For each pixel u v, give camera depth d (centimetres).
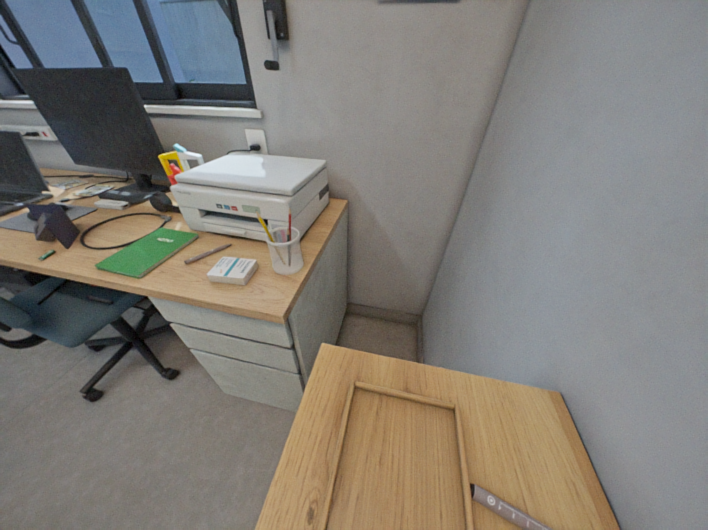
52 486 81.1
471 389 29.2
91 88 72.2
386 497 21.1
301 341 65.5
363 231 107.4
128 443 91.7
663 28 23.0
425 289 121.3
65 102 78.4
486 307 54.1
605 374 24.0
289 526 19.8
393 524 19.7
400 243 107.1
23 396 103.7
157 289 55.2
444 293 93.2
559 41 40.8
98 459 87.5
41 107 82.7
